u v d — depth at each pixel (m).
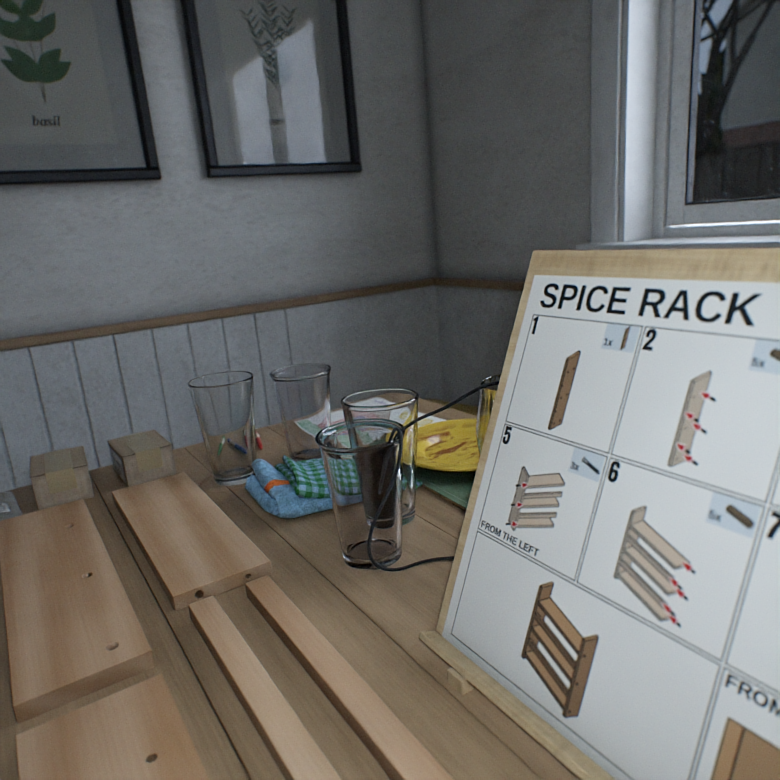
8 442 1.479
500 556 0.485
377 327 1.957
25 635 0.571
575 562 0.430
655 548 0.385
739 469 0.354
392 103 1.872
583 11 1.418
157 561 0.680
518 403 0.496
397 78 1.866
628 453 0.411
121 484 0.947
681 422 0.385
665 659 0.370
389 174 1.908
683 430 0.384
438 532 0.723
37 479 0.870
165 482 0.897
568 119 1.509
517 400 0.498
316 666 0.498
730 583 0.348
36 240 1.459
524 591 0.461
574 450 0.446
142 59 1.508
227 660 0.514
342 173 1.827
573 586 0.428
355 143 1.804
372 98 1.835
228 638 0.541
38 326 1.492
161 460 0.947
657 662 0.373
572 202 1.549
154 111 1.540
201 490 0.858
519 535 0.473
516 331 0.512
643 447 0.403
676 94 1.392
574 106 1.488
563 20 1.466
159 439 0.978
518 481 0.483
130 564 0.712
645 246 1.355
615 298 0.439
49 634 0.569
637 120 1.403
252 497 0.861
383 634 0.554
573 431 0.449
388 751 0.413
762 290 0.360
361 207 1.878
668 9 1.362
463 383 2.031
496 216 1.779
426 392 2.103
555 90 1.524
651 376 0.407
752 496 0.346
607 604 0.405
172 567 0.665
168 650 0.559
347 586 0.632
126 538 0.775
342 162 1.800
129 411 1.608
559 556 0.441
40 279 1.477
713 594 0.354
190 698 0.499
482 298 1.868
